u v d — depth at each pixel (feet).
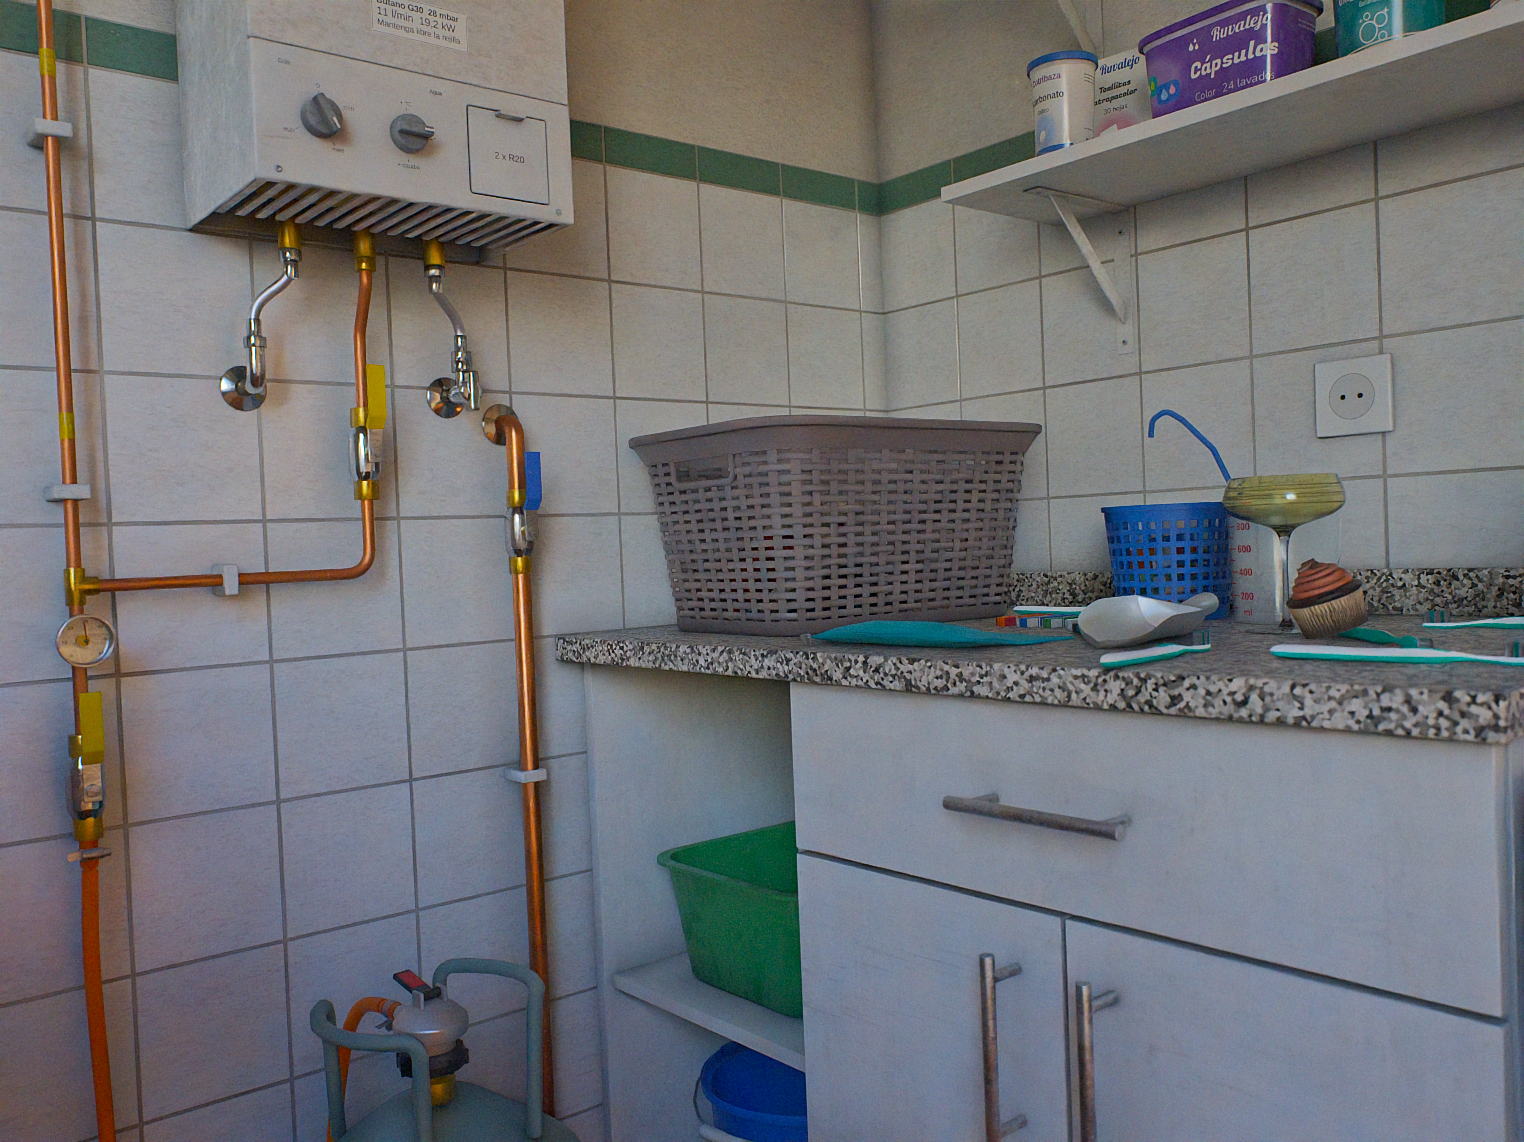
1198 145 4.432
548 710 5.113
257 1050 4.367
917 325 6.188
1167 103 4.531
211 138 3.985
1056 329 5.553
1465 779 2.526
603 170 5.307
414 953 4.738
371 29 3.919
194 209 4.154
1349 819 2.711
